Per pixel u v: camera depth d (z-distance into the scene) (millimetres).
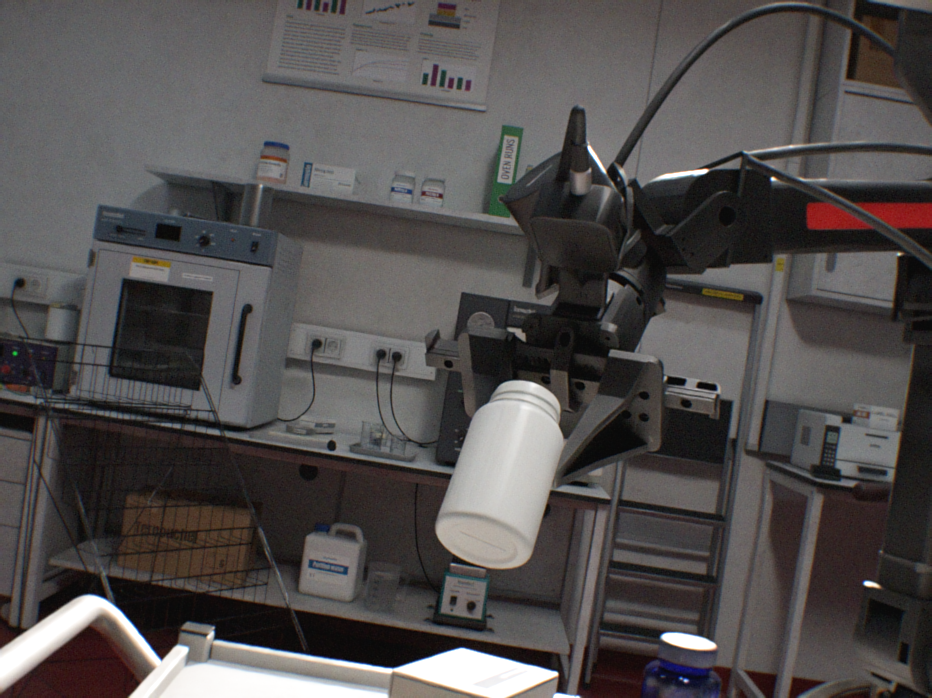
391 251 4220
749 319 4173
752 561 4045
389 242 4221
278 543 4152
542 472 537
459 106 4204
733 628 4167
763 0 4178
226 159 4244
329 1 4231
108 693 3142
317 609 3594
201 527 3683
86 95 4265
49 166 4268
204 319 4064
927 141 3829
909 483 818
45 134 4270
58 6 4272
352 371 4222
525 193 668
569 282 642
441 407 4210
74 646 3508
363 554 3793
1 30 4279
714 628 3989
